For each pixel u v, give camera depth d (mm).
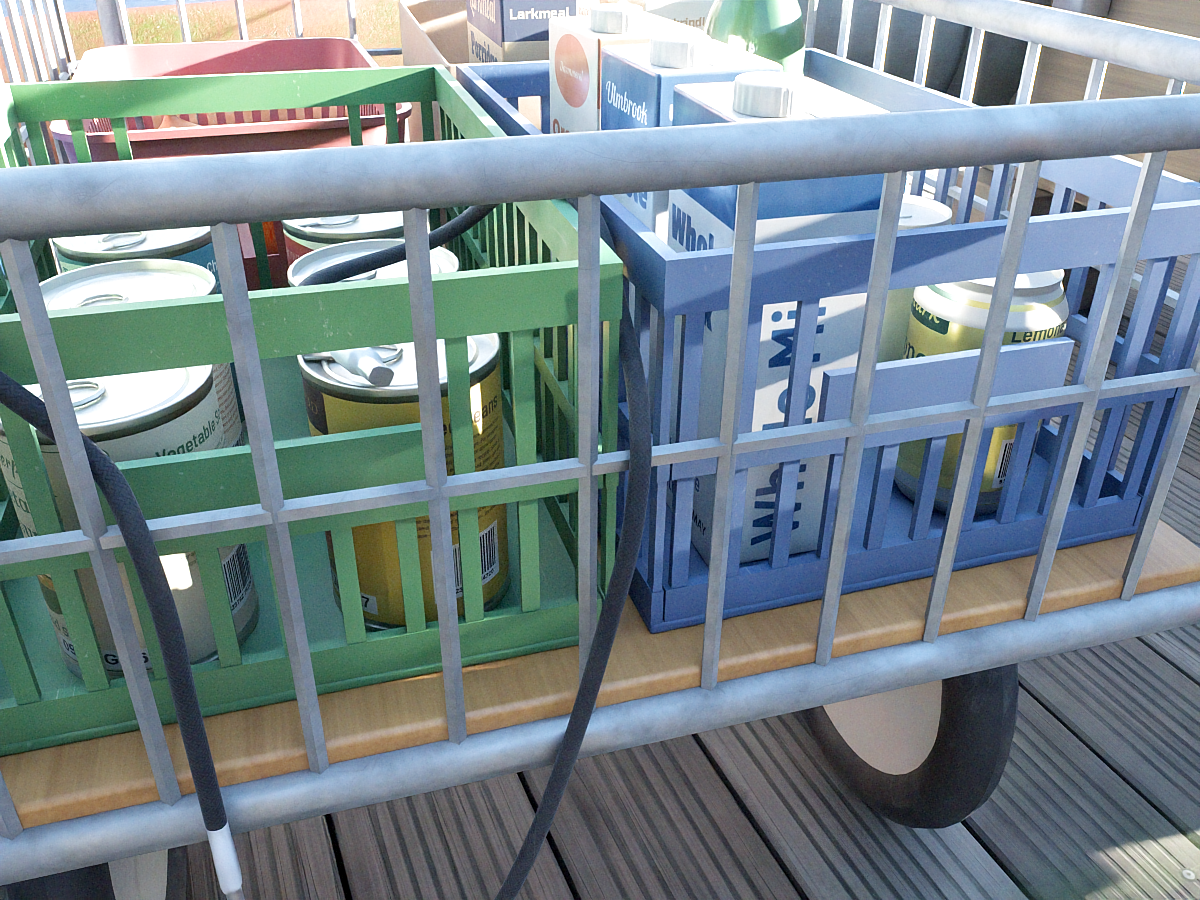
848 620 435
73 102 586
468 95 563
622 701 405
